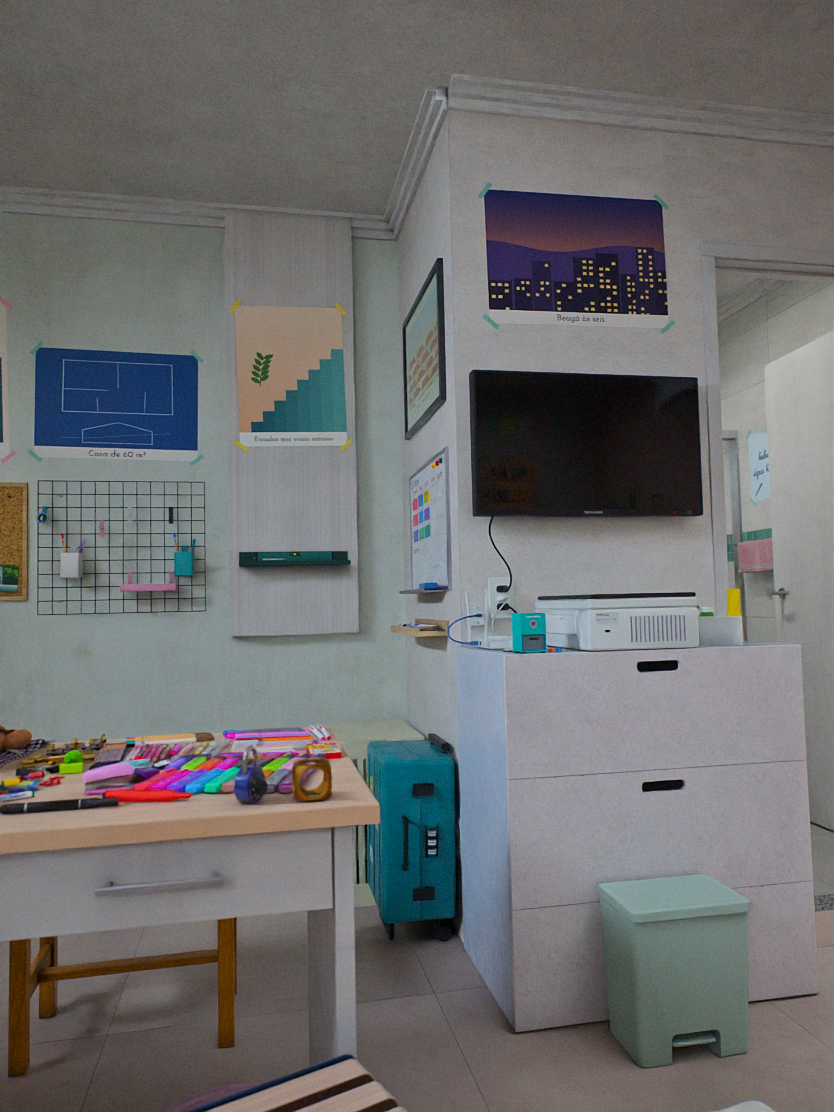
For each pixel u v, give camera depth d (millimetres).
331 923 1113
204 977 2202
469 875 2256
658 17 2212
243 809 1026
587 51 2339
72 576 2938
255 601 3096
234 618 3077
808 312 3752
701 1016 1757
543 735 1924
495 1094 1652
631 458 2449
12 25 2190
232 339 3137
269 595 3108
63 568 2933
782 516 3716
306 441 3169
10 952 1771
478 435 2356
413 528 3042
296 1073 963
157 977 2210
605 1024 1912
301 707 3166
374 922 2551
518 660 1922
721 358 4444
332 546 3168
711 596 2558
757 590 4150
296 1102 913
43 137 2703
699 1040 1757
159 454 3114
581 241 2538
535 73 2429
